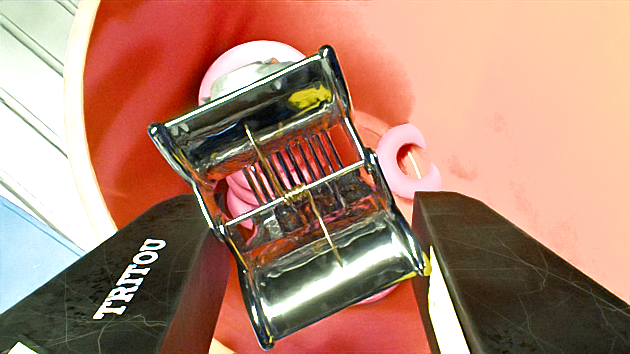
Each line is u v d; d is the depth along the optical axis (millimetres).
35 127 466
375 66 398
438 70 365
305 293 102
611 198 230
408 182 424
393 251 102
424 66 371
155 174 239
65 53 473
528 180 304
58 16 482
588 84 256
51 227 433
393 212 105
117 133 204
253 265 110
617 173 232
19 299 415
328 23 347
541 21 271
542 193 286
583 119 261
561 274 89
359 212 111
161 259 94
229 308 211
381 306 344
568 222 252
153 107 246
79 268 92
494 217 108
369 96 443
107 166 186
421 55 363
